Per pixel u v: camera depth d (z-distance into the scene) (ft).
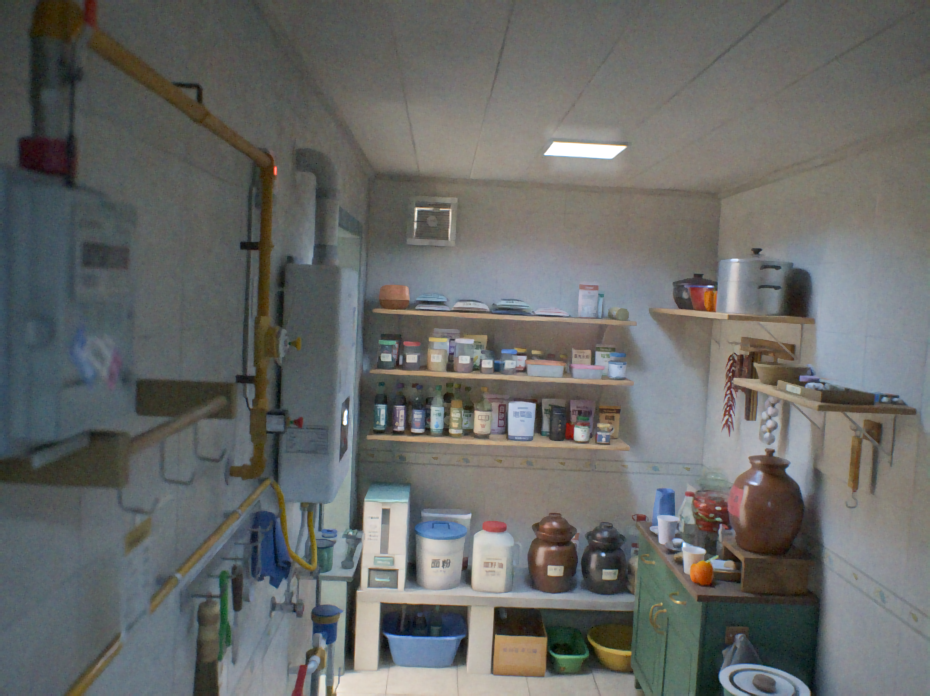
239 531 5.234
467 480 13.601
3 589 2.385
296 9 5.393
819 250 9.779
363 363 13.402
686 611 9.805
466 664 12.822
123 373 2.074
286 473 6.289
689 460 13.702
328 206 6.641
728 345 12.727
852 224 9.007
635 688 12.281
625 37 5.629
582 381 12.575
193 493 4.255
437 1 5.113
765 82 6.574
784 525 9.298
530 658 12.481
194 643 4.396
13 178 1.712
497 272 13.367
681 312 11.595
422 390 13.466
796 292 10.363
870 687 8.170
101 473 2.195
